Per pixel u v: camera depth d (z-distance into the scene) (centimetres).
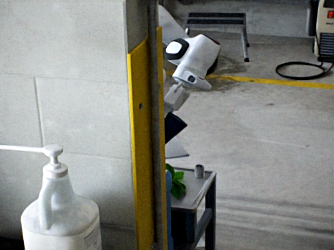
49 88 166.1
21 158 177.6
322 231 346.4
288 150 420.6
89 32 156.8
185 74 242.5
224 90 500.7
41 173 178.2
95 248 169.9
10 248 182.5
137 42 161.1
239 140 432.7
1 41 163.4
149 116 174.1
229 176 394.4
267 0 563.1
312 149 421.3
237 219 356.5
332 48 534.9
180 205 244.1
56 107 168.1
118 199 175.9
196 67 243.2
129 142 167.5
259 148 423.2
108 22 154.5
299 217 357.4
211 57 244.3
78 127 169.1
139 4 159.1
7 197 184.5
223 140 432.9
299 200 371.6
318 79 516.5
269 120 456.9
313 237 342.0
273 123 453.0
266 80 516.0
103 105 164.6
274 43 585.7
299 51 568.4
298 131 442.6
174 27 267.2
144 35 164.7
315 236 342.7
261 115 463.7
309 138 434.0
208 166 404.7
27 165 178.1
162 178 191.0
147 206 182.3
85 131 169.1
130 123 165.1
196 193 250.9
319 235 343.4
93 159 172.3
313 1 532.2
